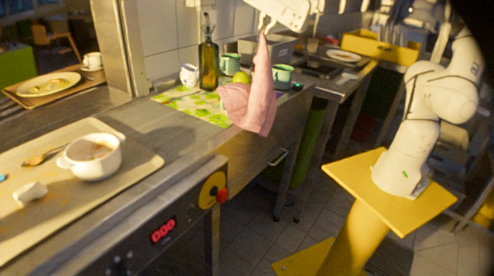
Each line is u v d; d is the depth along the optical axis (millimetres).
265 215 1622
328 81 1121
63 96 893
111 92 947
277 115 848
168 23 933
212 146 624
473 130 1843
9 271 343
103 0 758
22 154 612
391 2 2822
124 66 870
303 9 548
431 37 4846
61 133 689
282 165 1504
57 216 457
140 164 589
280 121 893
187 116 801
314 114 1209
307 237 1494
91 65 1143
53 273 373
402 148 691
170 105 861
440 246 1433
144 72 890
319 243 1446
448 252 1394
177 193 524
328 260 1113
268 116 731
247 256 1385
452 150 1681
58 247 384
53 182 531
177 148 656
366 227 868
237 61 1083
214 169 593
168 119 782
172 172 540
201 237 1476
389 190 759
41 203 481
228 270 1316
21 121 764
